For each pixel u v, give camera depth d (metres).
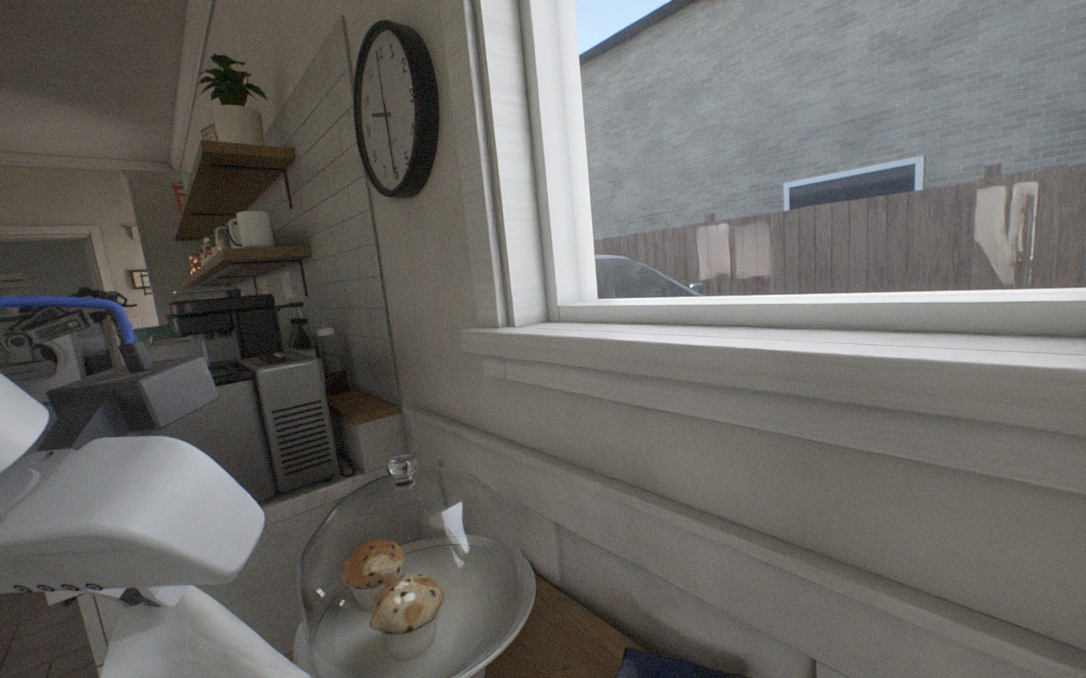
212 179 1.591
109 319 4.192
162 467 0.218
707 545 0.508
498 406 0.806
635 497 0.560
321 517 1.036
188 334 1.188
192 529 0.219
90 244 4.086
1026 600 0.324
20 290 5.873
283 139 1.504
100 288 4.143
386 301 1.107
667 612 0.584
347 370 1.410
